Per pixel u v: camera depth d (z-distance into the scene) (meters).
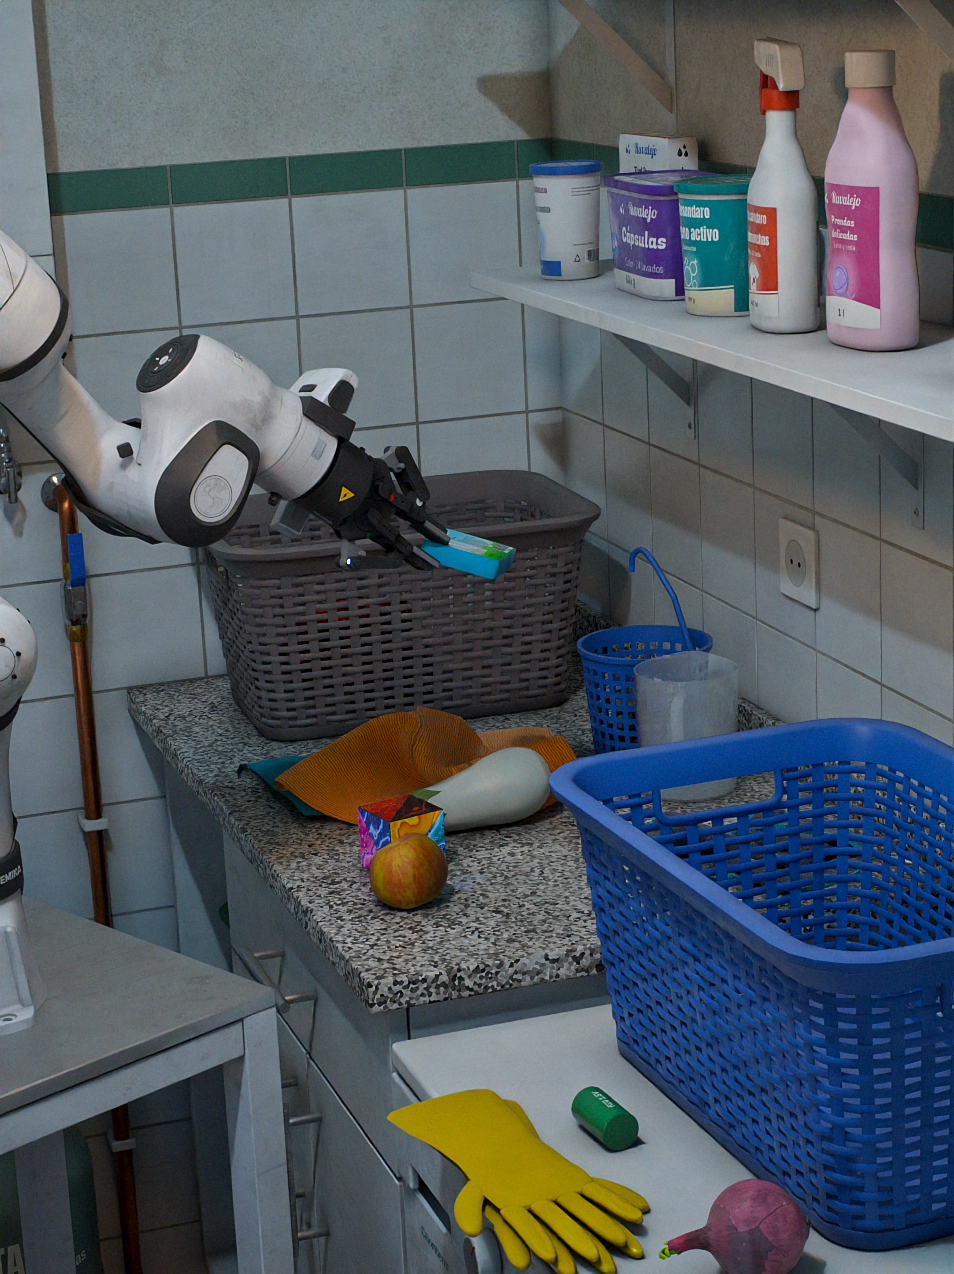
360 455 2.413
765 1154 2.027
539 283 2.882
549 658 3.142
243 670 3.133
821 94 2.625
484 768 2.728
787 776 2.358
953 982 2.257
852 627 2.708
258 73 3.222
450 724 2.913
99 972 2.374
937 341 2.351
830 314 2.351
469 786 2.719
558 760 2.798
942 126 2.402
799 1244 1.876
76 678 3.276
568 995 2.431
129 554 3.304
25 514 3.250
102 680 3.330
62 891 3.376
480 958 2.396
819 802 2.374
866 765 2.367
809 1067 1.899
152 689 3.332
